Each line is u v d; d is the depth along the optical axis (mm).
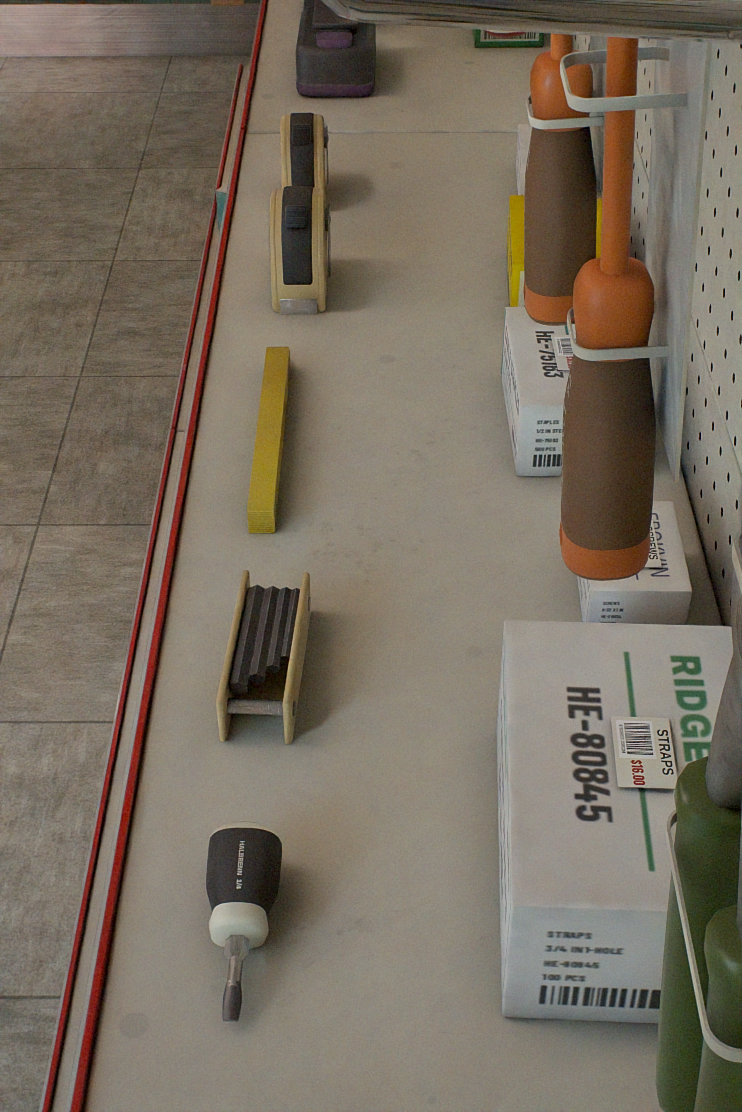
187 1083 616
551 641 706
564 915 590
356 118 1366
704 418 890
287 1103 609
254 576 866
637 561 475
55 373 1900
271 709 758
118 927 677
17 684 1465
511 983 622
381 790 739
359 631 829
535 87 546
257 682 767
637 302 417
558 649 702
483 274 1140
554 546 886
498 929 675
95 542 1635
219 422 988
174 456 1522
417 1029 635
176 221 2221
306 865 703
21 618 1540
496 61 1470
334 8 175
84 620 1537
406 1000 646
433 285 1128
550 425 914
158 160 2385
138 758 752
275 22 1556
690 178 375
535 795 632
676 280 404
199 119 2507
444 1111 606
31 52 2723
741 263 798
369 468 948
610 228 411
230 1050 628
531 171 567
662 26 175
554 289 591
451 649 818
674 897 315
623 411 438
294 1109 607
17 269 2111
